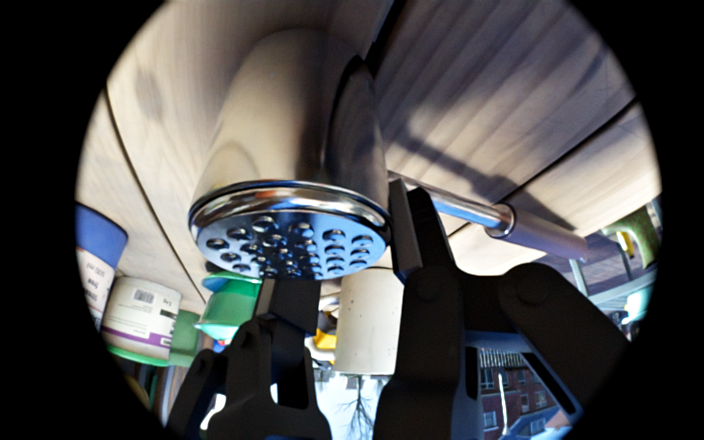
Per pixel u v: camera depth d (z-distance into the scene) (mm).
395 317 234
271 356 69
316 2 72
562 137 113
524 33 76
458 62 87
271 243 52
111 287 417
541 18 71
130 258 267
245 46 83
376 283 248
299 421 61
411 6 73
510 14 72
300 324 81
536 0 67
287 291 81
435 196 99
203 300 438
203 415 62
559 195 151
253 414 50
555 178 138
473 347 58
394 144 121
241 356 65
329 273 74
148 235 212
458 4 71
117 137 118
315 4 72
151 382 585
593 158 123
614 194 148
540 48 80
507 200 160
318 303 94
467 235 198
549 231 140
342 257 65
